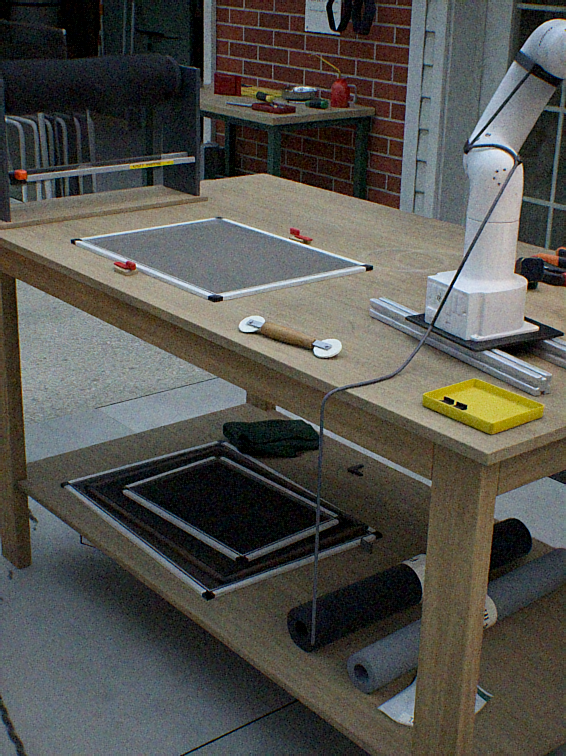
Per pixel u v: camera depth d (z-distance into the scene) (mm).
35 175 2558
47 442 3603
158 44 8857
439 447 1647
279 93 4830
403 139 4438
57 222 2607
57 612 2717
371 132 4563
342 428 1805
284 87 4691
